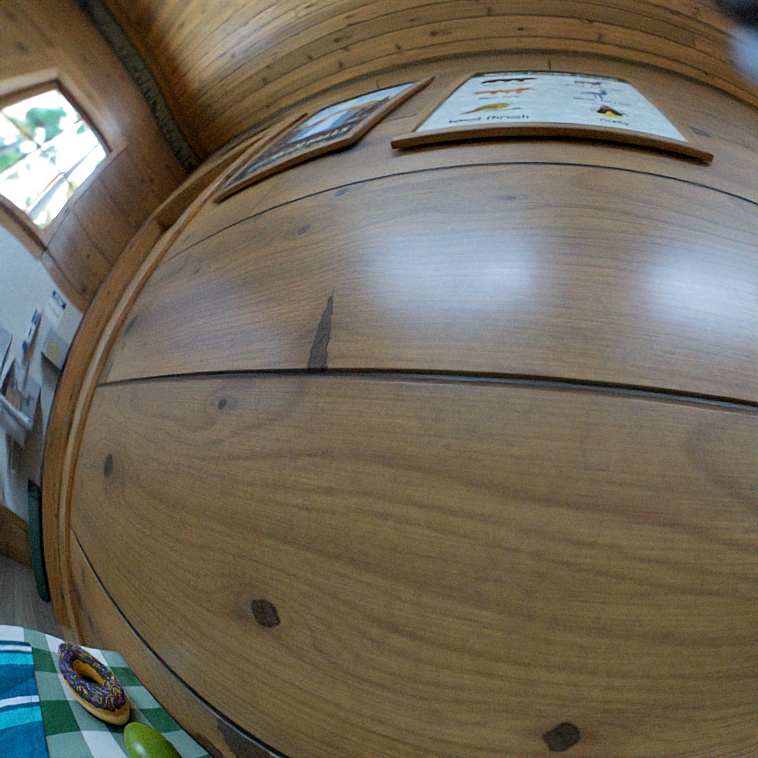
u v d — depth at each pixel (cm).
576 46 67.6
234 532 18.0
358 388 19.9
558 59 59.3
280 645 15.3
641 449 16.3
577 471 16.5
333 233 26.6
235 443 20.2
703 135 28.9
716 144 27.8
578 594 14.6
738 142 28.9
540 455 17.0
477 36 68.4
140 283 37.1
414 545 16.4
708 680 11.9
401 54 78.8
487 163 27.5
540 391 18.1
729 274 19.3
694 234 21.0
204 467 20.1
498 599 15.0
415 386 19.3
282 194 33.8
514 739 12.5
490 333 19.8
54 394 56.5
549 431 17.3
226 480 19.3
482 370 19.0
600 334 18.8
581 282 20.3
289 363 21.6
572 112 29.5
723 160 25.8
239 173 42.7
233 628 15.9
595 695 12.8
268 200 34.3
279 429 19.9
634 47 56.2
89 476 24.3
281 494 18.3
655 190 23.4
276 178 37.8
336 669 14.6
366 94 52.5
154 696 13.8
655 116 28.9
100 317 64.8
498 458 17.2
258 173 37.6
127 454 22.8
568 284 20.4
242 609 16.2
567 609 14.4
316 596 16.1
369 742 13.0
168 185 94.6
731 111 39.1
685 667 12.4
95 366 31.1
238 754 12.4
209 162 88.0
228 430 20.7
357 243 25.2
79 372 58.8
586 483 16.2
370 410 19.2
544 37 65.1
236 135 106.0
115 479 22.3
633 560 14.7
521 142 28.8
